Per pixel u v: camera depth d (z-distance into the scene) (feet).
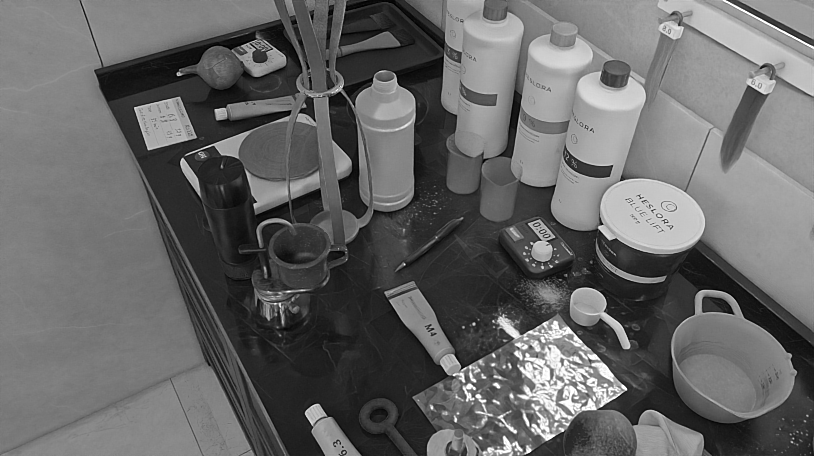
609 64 2.812
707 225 3.064
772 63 2.497
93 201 4.571
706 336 2.741
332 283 3.038
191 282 4.602
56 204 4.441
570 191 3.150
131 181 4.628
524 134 3.329
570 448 2.340
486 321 2.903
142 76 4.130
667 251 2.708
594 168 3.003
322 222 3.270
